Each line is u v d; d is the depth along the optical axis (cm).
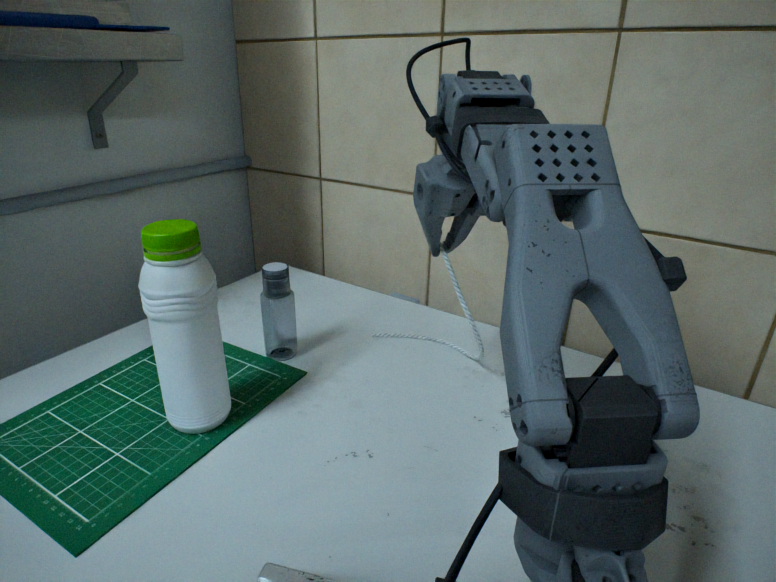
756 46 42.7
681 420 18.4
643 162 50.8
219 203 83.3
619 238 20.8
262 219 87.7
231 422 41.9
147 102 68.7
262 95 78.1
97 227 67.1
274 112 77.8
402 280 74.2
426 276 71.5
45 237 61.9
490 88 31.9
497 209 24.9
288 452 39.0
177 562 30.1
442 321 59.4
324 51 68.7
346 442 40.1
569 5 49.9
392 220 71.6
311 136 75.1
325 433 41.1
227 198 84.4
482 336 56.1
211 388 39.2
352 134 70.6
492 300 66.5
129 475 36.2
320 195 78.2
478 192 27.4
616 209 21.3
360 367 50.2
